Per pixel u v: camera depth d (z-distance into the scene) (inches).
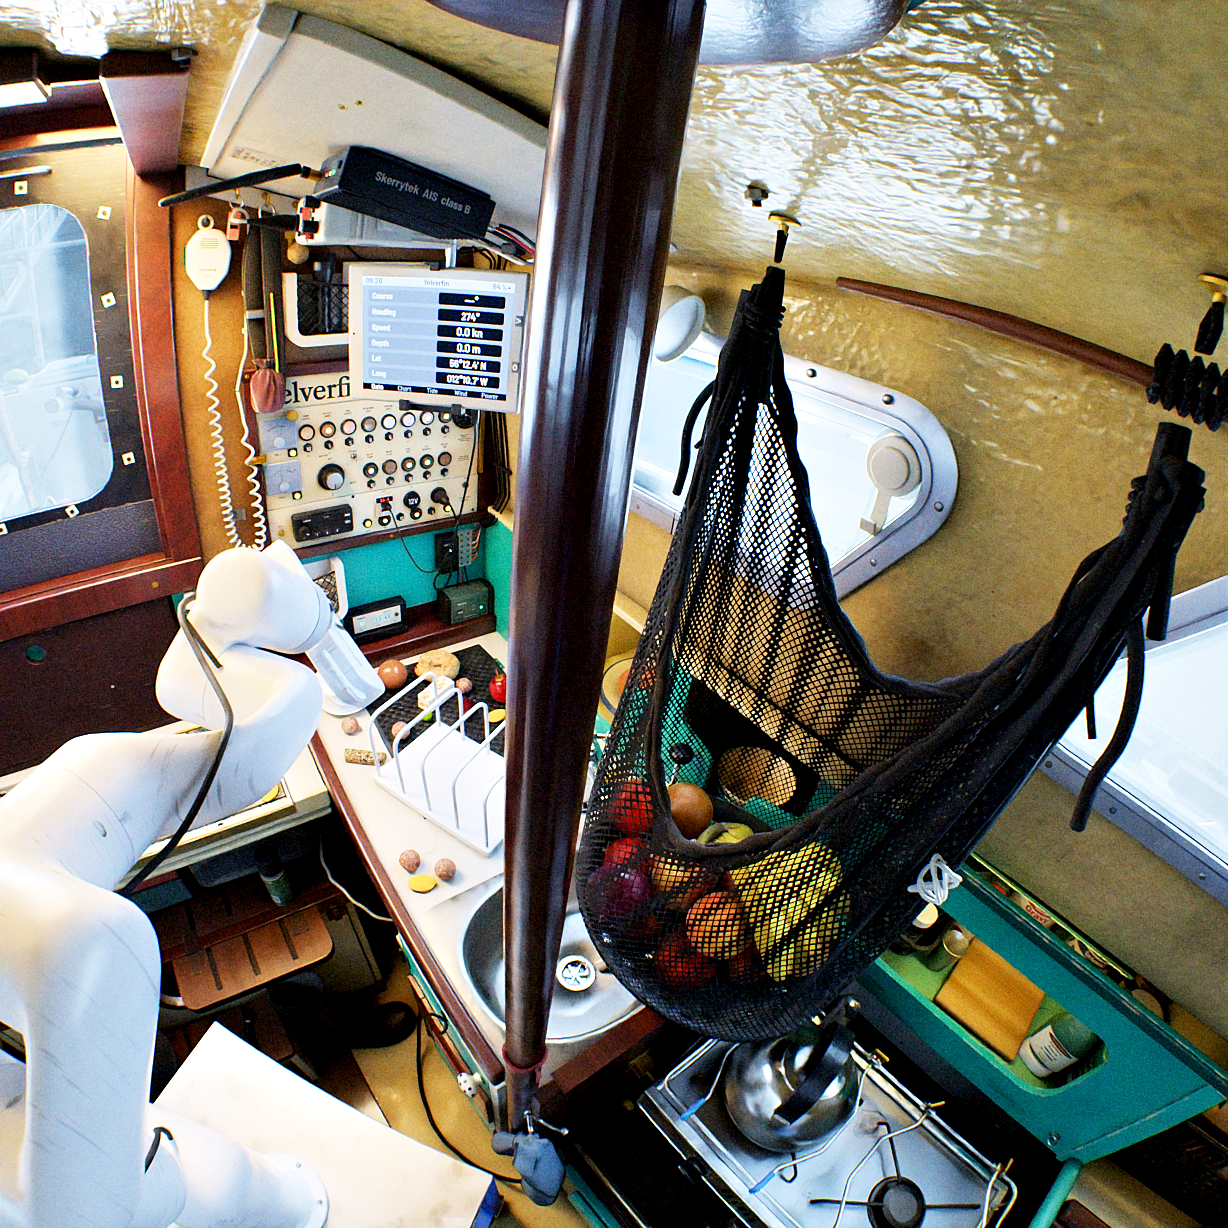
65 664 31.64
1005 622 19.04
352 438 38.64
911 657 23.12
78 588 30.27
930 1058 30.51
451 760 39.09
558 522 6.60
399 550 46.24
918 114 6.95
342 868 60.46
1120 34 3.30
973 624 20.18
